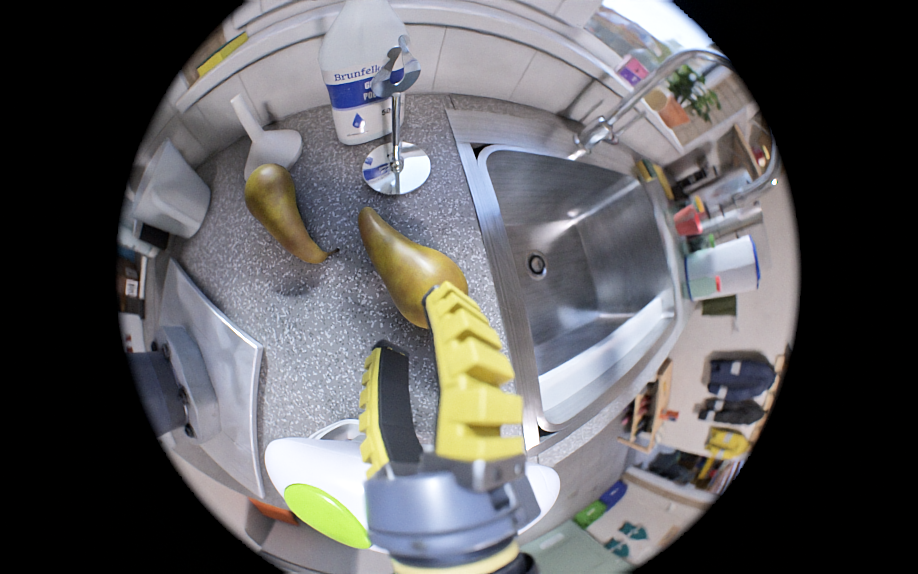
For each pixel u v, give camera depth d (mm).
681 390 853
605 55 215
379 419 70
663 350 298
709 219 326
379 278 188
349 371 165
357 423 149
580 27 158
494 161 278
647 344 294
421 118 236
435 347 74
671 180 554
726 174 213
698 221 363
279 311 155
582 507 1015
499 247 222
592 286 620
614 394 233
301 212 177
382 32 122
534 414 197
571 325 569
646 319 343
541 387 250
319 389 152
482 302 209
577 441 207
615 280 534
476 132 249
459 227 218
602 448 1201
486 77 235
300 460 57
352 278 182
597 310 609
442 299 88
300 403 142
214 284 129
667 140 349
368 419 72
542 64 203
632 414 1311
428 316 90
